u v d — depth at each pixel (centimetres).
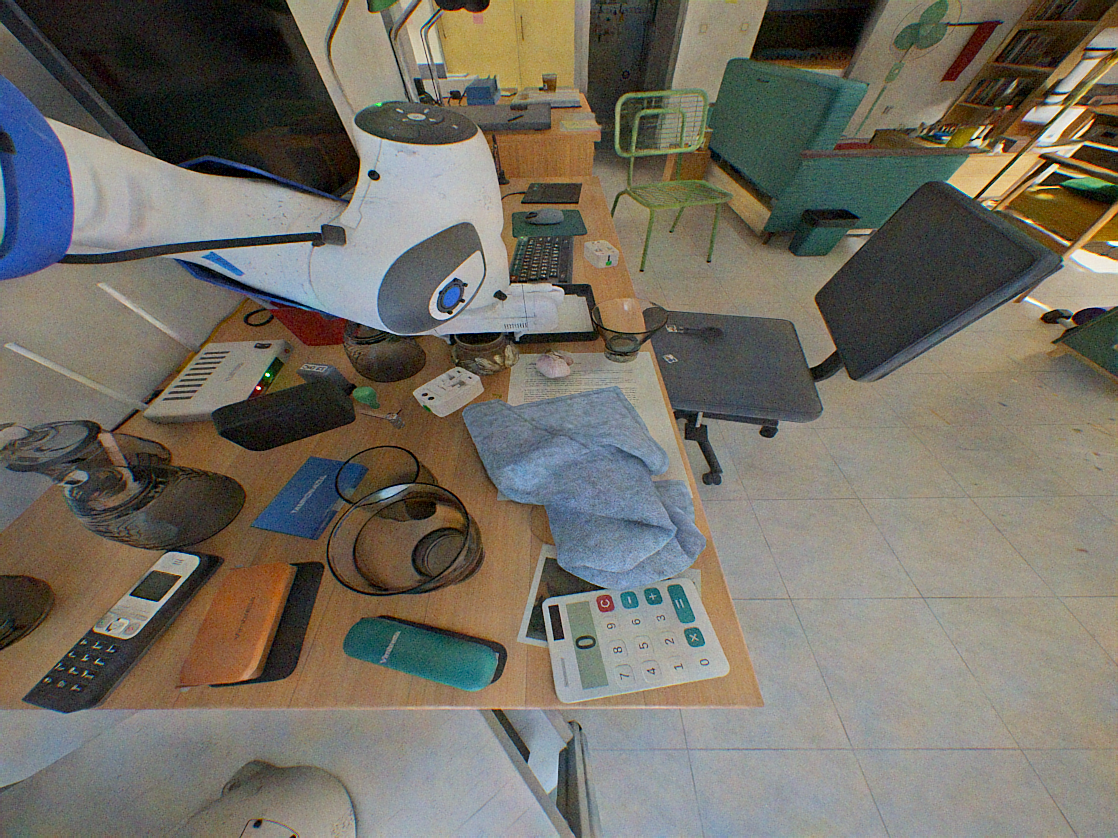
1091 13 288.9
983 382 145.4
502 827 34.1
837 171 195.1
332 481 40.1
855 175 197.0
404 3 267.2
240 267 23.4
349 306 23.4
